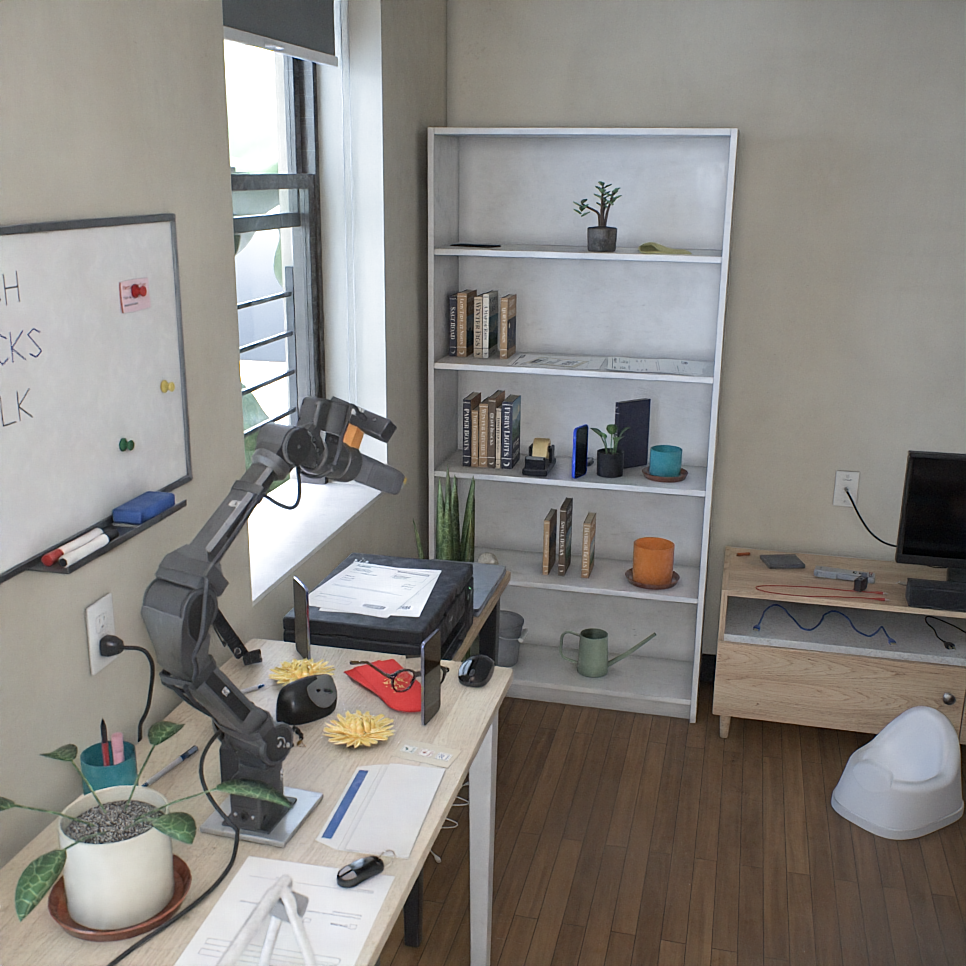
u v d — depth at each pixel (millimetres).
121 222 1716
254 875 1520
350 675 2097
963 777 3186
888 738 3098
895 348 3340
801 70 3198
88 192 1644
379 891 1489
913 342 3324
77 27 1588
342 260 3014
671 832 2905
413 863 1551
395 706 1980
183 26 1874
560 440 3642
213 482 2109
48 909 1419
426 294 3402
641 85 3312
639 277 3440
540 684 3577
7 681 1545
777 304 3388
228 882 1505
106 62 1664
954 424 3358
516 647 3672
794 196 3293
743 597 3556
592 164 3382
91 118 1638
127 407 1782
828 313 3359
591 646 3584
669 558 3441
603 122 3367
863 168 3228
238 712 1544
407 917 2449
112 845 1368
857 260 3299
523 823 2938
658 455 3363
